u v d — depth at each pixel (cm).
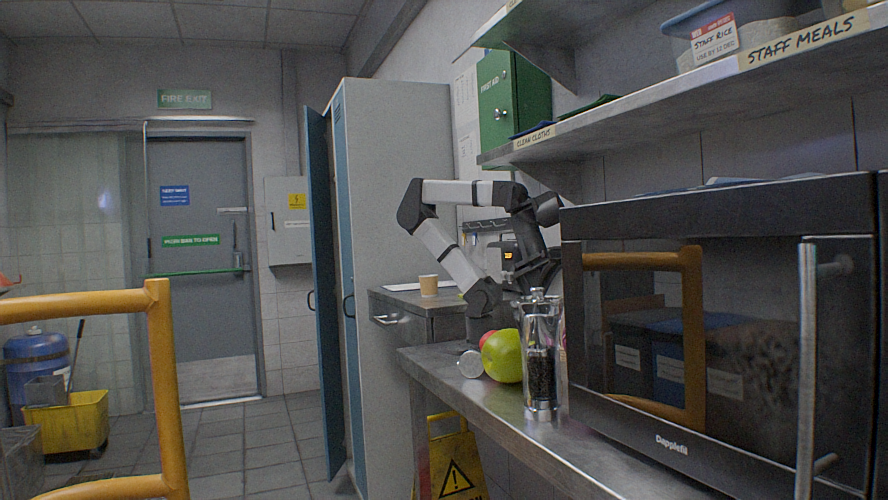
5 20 281.9
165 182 368.2
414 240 207.6
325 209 242.1
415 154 207.7
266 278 390.8
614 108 80.1
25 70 324.1
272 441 298.7
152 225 364.8
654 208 50.2
